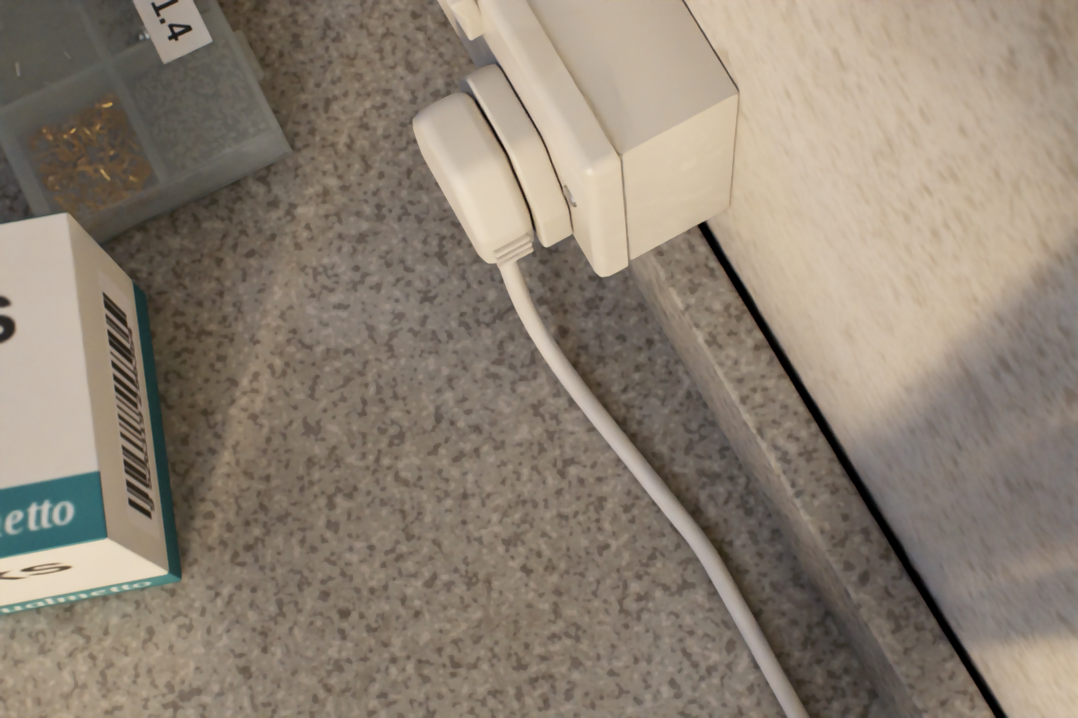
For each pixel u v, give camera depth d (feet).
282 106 2.173
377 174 2.145
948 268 1.216
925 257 1.252
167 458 2.078
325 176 2.148
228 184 2.151
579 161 1.489
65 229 1.852
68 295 1.835
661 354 2.072
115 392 1.905
